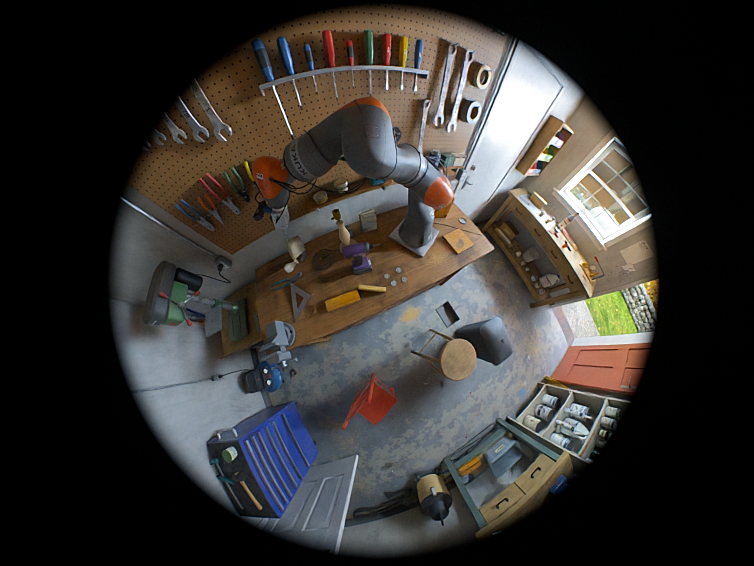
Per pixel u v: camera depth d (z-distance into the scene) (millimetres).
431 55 209
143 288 305
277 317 720
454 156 660
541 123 529
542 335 1440
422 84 314
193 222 349
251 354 1297
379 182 668
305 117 315
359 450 1026
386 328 1558
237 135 245
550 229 1076
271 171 318
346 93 292
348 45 145
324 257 845
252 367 1217
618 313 1405
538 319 1534
